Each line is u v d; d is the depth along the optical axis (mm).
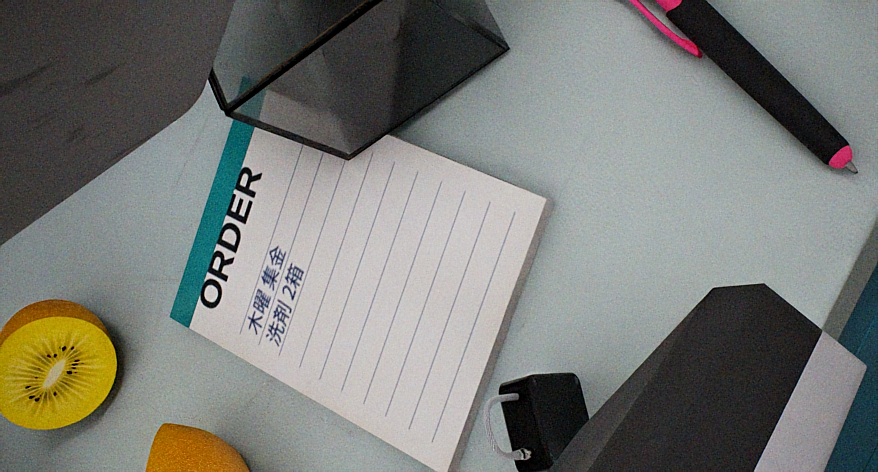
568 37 431
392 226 457
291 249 482
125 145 82
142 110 81
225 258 500
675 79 408
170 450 462
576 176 425
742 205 393
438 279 444
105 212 550
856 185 374
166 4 73
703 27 391
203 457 464
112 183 549
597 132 422
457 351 438
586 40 427
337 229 470
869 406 597
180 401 518
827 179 379
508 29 444
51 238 568
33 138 71
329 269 471
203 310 505
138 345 533
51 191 78
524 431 388
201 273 506
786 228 385
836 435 61
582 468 58
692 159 403
